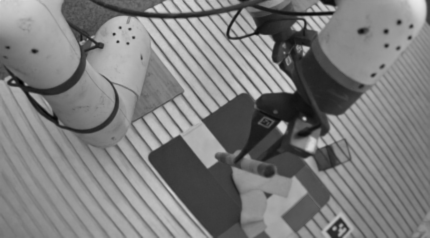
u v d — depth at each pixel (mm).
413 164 961
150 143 915
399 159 970
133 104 744
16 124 875
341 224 823
